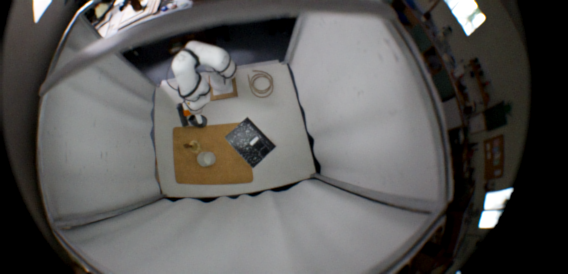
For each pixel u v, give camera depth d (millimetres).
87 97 337
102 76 442
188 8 168
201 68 1924
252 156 812
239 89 980
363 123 416
